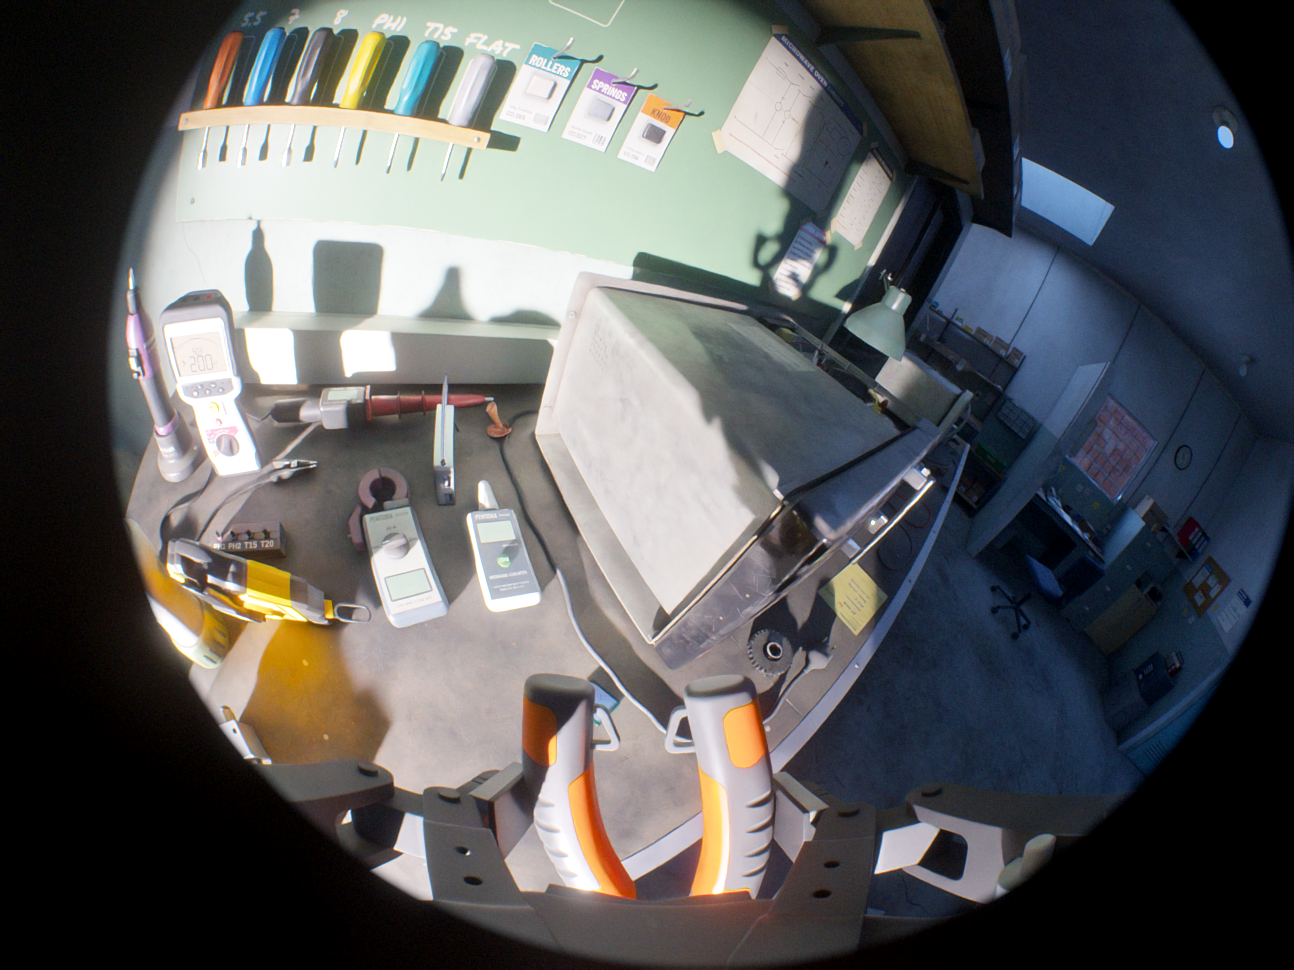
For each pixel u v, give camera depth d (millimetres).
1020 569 2495
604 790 159
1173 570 1145
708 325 481
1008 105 650
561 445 520
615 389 373
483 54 255
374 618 190
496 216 439
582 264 598
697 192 626
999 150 925
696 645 260
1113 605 1554
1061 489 2579
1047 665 1309
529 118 374
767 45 478
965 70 639
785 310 1066
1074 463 2511
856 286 1220
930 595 1802
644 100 453
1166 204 764
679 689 286
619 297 426
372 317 389
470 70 260
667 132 506
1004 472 3126
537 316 602
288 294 272
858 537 651
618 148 486
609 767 183
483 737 159
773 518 224
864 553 479
